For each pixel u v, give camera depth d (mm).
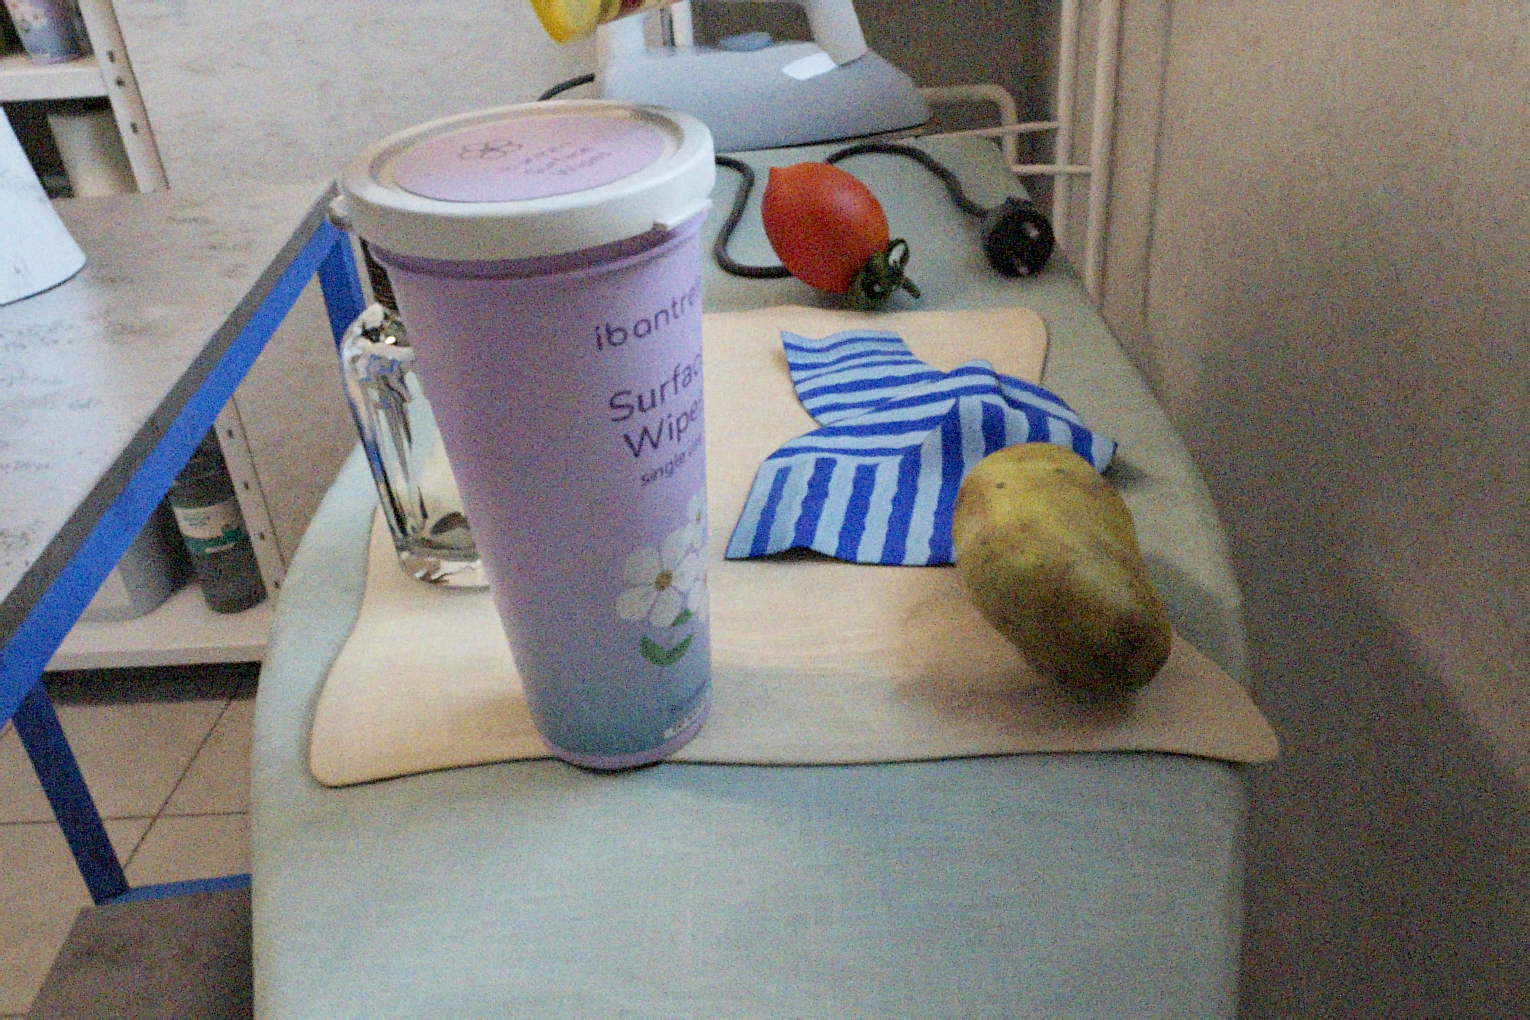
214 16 1354
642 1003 289
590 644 327
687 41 1203
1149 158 1217
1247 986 1040
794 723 367
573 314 273
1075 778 342
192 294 741
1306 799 881
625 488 302
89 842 1208
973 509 386
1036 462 392
